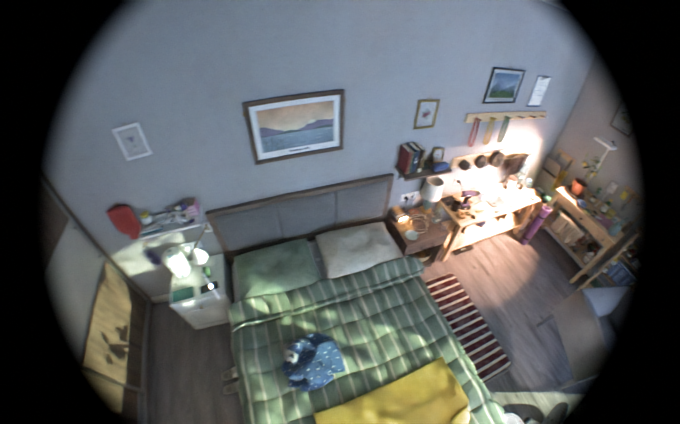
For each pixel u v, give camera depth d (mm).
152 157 1401
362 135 1827
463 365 1473
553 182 2886
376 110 1719
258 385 1392
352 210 2221
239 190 1801
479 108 1980
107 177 1353
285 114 1526
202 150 1502
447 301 2425
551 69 1896
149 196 1564
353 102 1626
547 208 2545
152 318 2191
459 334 2176
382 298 1860
